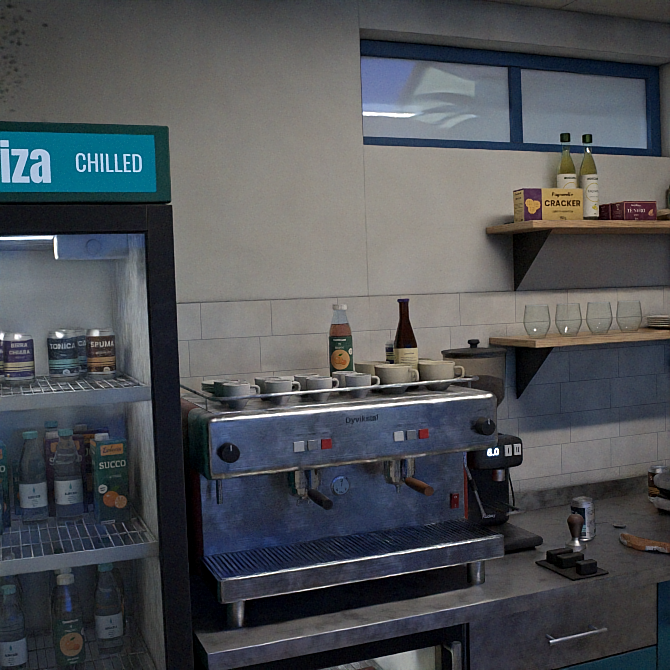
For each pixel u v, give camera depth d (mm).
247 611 1935
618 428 2856
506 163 2669
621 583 2082
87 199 1606
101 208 1612
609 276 2828
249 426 1826
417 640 1936
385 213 2523
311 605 1961
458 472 2186
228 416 1817
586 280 2795
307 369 2444
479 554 2011
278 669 1816
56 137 1581
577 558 2139
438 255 2592
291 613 1915
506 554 2284
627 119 2982
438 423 1992
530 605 1985
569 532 2463
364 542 2099
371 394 2067
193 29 2297
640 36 2846
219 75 2328
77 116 2196
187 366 2318
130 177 1633
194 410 1919
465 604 1931
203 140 2319
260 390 2002
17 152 1556
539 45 2708
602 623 2115
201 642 1766
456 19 2588
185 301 2316
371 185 2504
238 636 1792
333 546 2069
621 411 2858
